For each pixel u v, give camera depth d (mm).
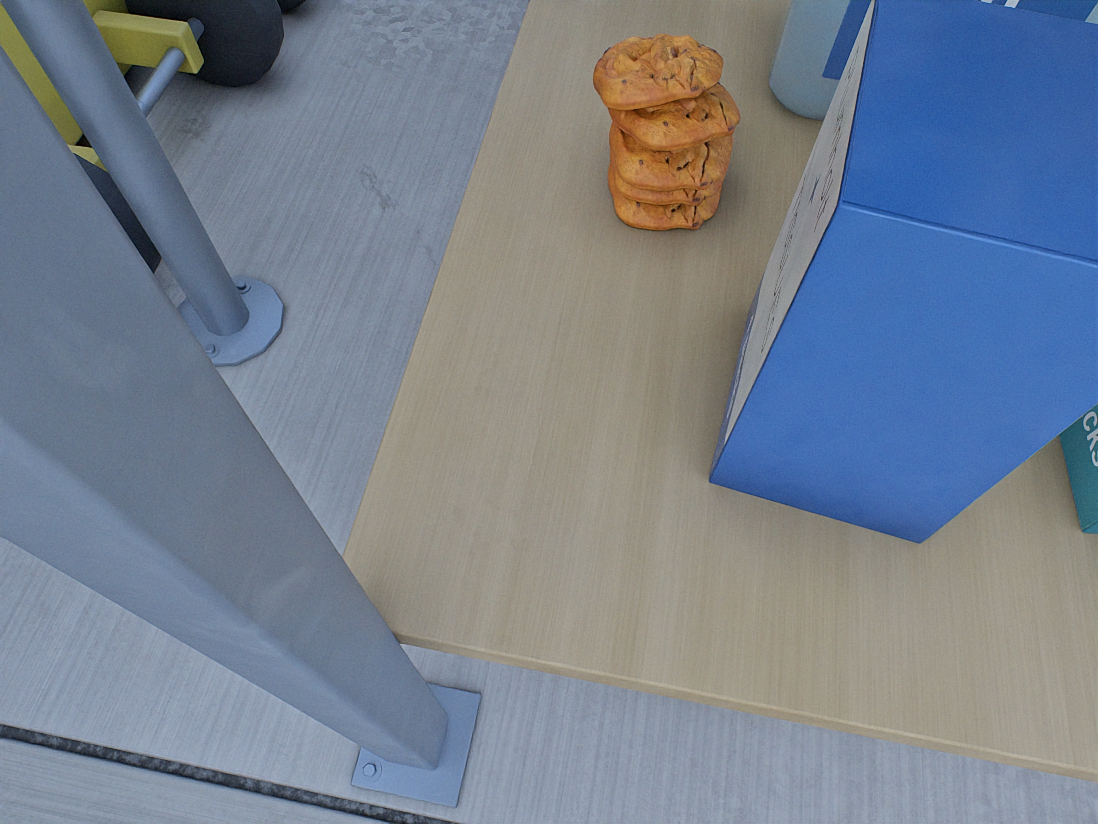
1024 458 304
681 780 573
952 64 262
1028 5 441
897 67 261
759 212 499
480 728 588
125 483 135
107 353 125
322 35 993
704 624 368
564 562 382
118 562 158
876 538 391
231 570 182
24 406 109
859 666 360
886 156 240
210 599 176
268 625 209
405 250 819
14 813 555
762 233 490
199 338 752
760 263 478
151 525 146
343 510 673
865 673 358
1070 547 390
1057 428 283
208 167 874
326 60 969
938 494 345
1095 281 224
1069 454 410
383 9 1022
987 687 356
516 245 482
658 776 574
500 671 609
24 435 110
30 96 101
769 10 605
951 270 237
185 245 647
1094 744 345
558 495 399
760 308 386
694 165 449
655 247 483
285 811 559
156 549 149
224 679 603
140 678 602
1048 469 412
